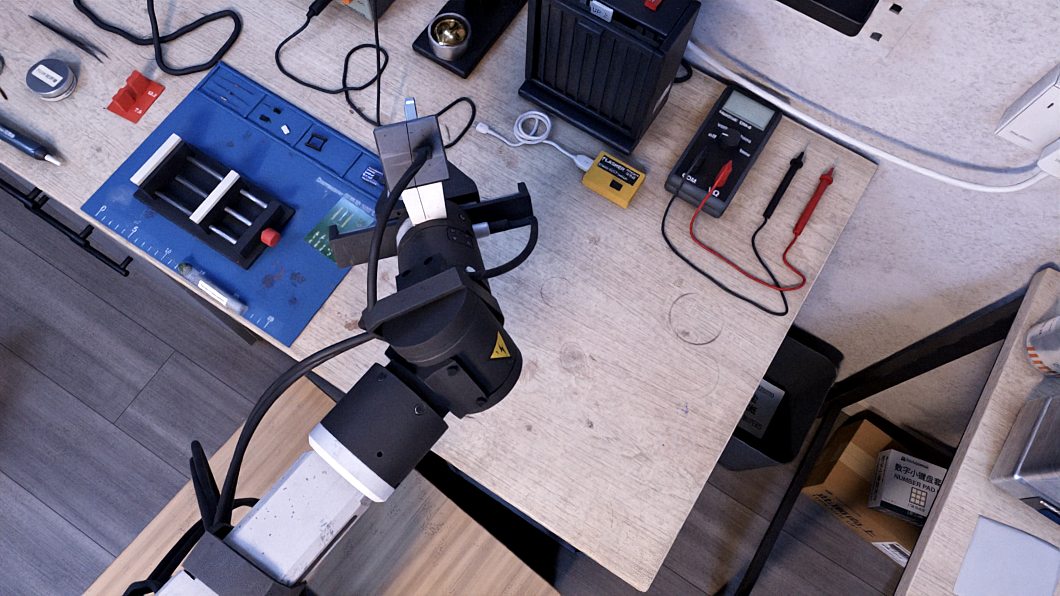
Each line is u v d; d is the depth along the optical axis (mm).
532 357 825
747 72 933
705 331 839
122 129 910
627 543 761
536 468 784
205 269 848
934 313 1130
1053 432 744
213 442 1533
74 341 1598
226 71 937
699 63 969
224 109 915
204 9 972
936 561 781
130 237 859
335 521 398
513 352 447
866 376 1334
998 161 830
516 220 538
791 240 879
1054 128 719
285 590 388
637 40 749
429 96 935
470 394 426
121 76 935
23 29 955
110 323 1613
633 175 883
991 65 739
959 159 858
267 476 835
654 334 837
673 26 755
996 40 714
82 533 1469
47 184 883
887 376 1252
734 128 888
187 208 852
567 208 887
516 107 932
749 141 882
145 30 959
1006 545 788
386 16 975
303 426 855
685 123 930
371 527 820
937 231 978
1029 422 795
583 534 763
